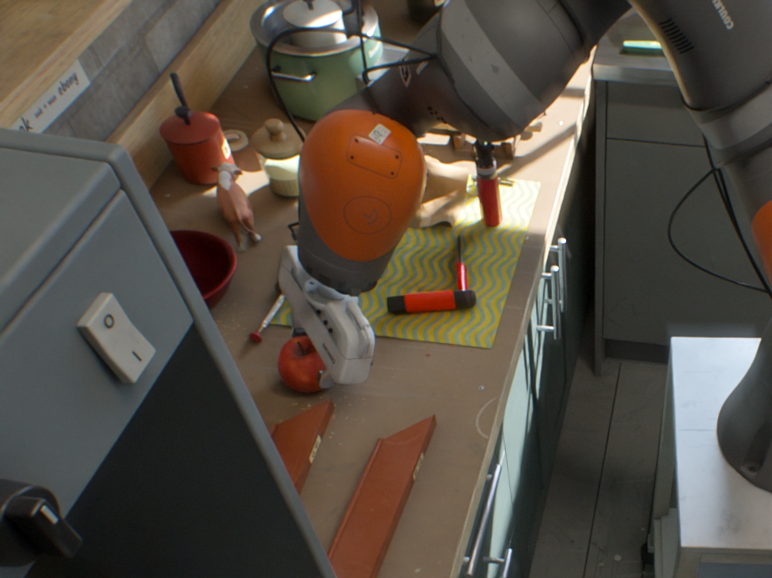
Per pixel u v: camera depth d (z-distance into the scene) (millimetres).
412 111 985
